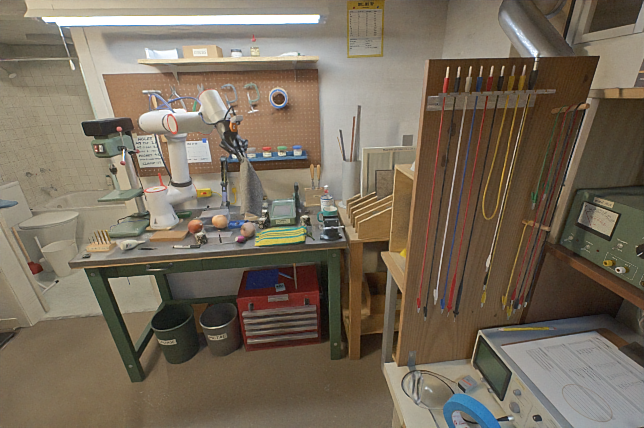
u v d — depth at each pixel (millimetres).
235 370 1760
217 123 1129
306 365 1778
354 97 1779
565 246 692
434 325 793
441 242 689
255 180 1159
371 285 2140
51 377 1753
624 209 560
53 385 1703
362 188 1658
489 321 809
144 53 1577
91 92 1613
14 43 3100
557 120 601
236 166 1844
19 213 2950
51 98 3412
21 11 1446
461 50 1544
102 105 1643
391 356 1629
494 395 741
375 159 1604
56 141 3595
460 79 517
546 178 605
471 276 739
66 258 2715
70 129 3560
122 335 1564
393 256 1389
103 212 3261
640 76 567
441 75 543
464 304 774
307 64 1682
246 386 1661
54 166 3635
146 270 1469
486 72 549
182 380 1708
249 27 1582
